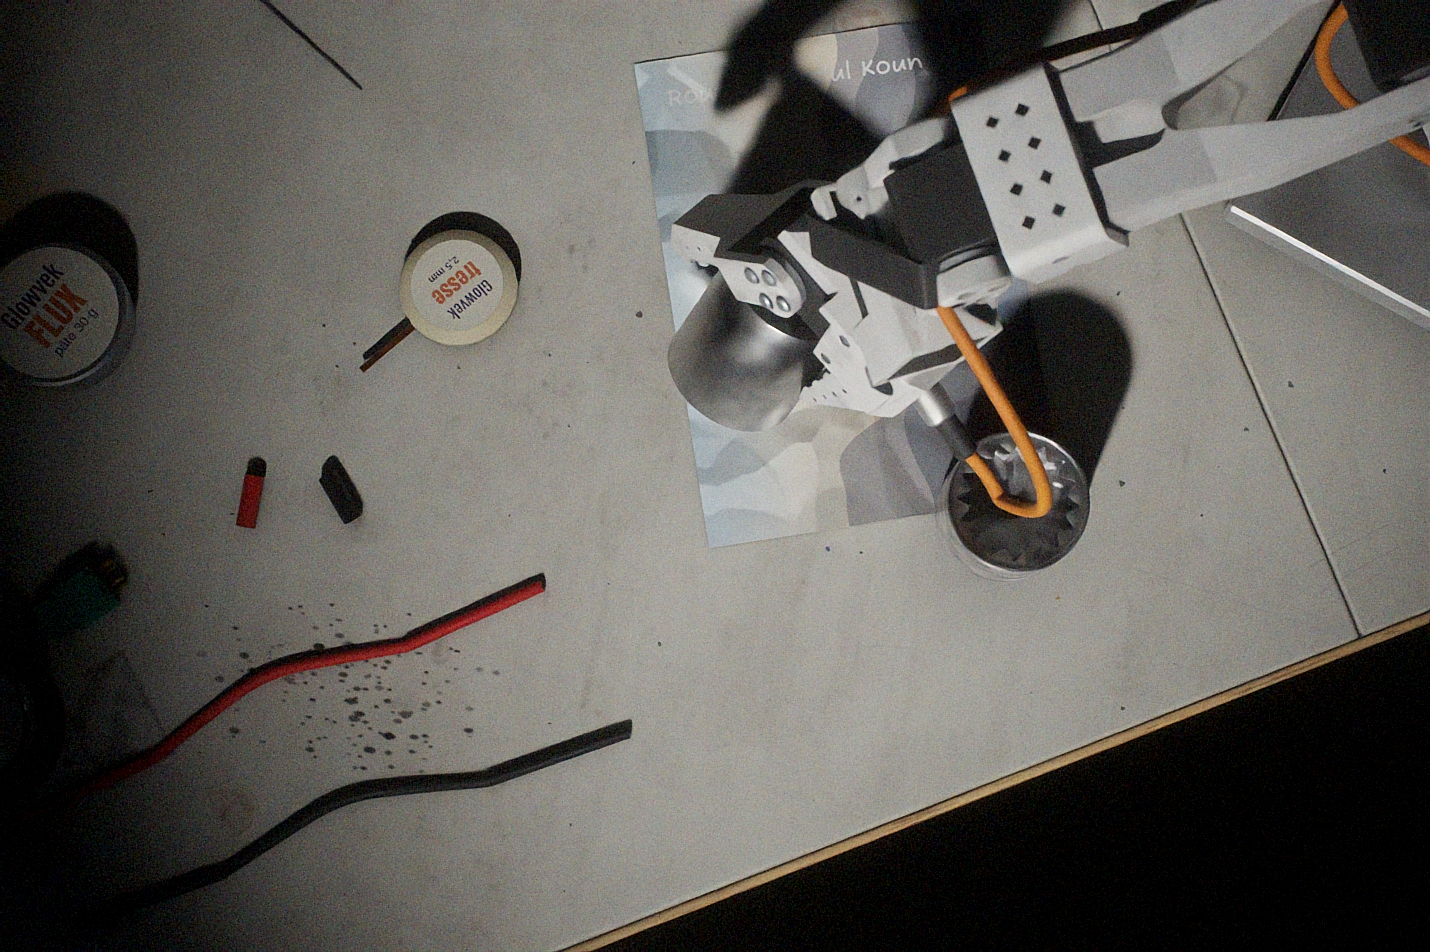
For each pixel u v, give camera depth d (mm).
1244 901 1763
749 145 967
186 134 970
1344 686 1783
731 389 900
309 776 936
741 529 946
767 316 881
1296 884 1764
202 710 940
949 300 757
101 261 944
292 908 929
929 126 759
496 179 967
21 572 947
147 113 972
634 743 936
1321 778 1774
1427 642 1786
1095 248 744
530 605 944
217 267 963
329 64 974
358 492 950
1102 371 954
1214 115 967
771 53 972
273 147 969
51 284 943
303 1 977
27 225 966
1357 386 952
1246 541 944
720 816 932
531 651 941
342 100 972
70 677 942
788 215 864
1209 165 734
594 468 951
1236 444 949
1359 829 1769
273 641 943
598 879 929
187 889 927
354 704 939
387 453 952
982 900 1765
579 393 955
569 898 928
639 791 934
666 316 959
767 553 946
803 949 1762
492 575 945
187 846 933
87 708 940
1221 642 939
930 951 1761
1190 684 937
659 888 929
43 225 966
